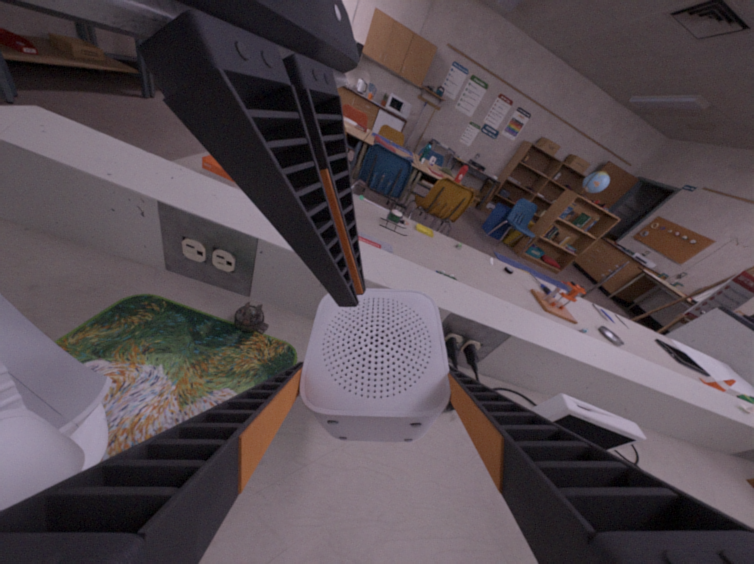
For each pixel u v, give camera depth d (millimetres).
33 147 263
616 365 480
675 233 4409
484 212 5872
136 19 58
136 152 334
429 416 128
